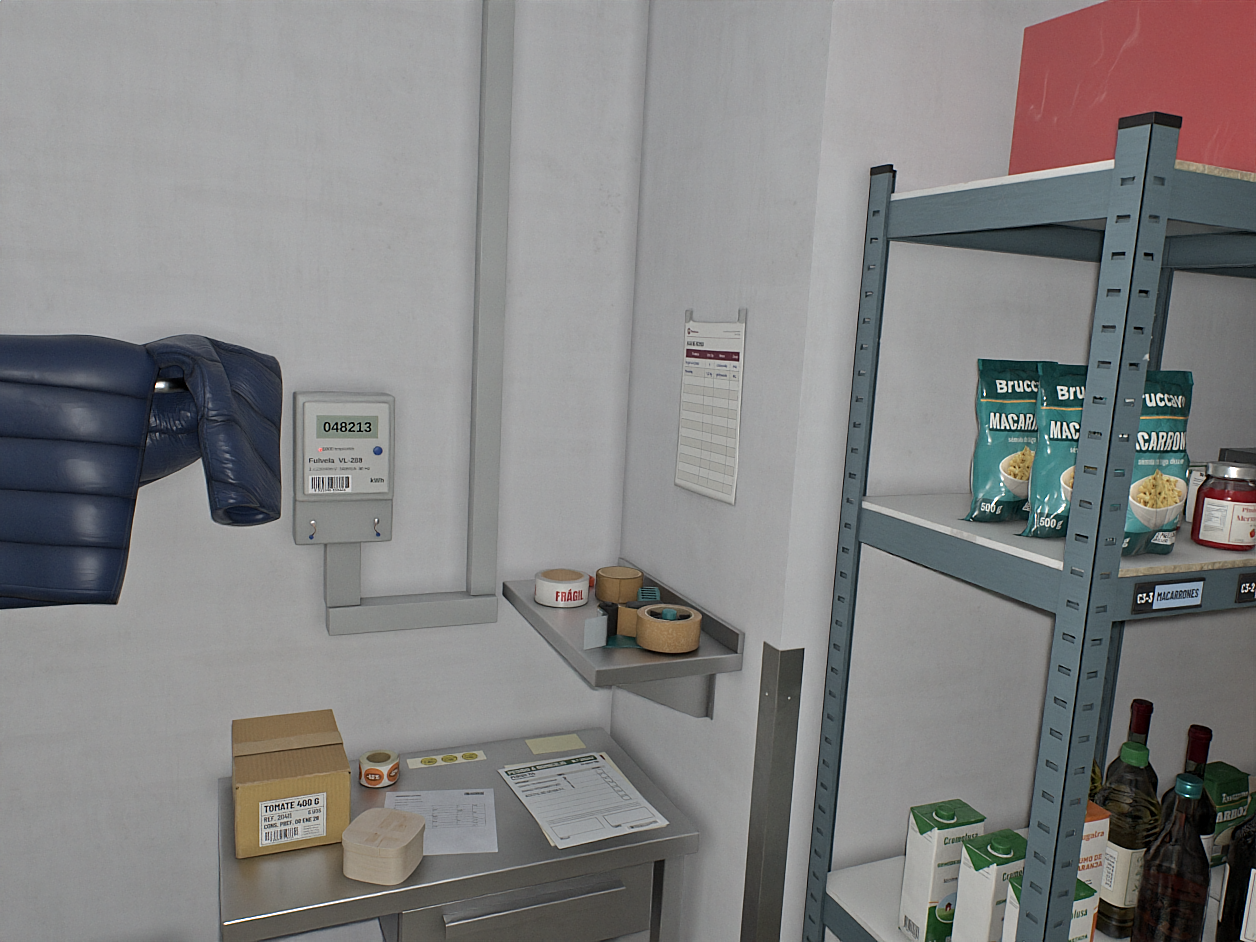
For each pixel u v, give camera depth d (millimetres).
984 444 1261
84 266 1529
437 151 1721
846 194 1361
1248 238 1454
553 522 1931
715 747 1634
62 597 1413
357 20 1632
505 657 1937
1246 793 1610
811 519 1429
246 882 1423
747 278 1517
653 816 1674
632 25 1830
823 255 1362
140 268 1561
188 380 1473
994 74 1432
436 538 1838
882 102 1361
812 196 1352
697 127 1663
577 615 1691
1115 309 998
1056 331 1568
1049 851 1086
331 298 1689
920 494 1484
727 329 1569
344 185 1667
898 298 1428
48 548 1414
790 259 1405
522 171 1790
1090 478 1029
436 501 1826
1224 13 1118
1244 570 1142
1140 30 1218
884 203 1334
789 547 1421
